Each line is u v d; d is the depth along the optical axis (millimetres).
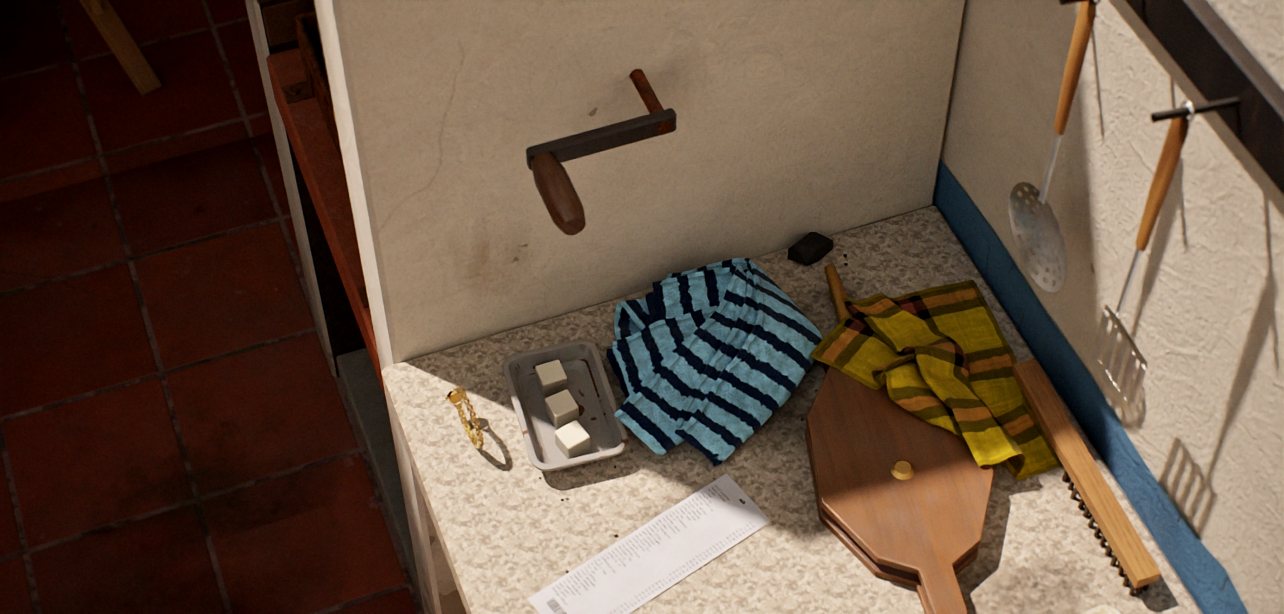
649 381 1912
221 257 3127
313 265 2761
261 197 3212
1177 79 1569
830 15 1835
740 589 1799
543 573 1811
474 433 1915
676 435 1885
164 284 3091
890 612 1783
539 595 1795
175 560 2759
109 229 3167
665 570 1812
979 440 1860
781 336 1918
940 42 1922
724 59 1825
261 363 2987
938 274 2046
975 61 1925
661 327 1943
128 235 3158
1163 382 1739
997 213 1978
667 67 1805
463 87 1728
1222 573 1731
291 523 2799
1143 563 1773
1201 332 1649
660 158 1895
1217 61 1468
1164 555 1827
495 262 1919
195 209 3195
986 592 1797
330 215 2265
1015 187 1760
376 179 1772
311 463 2868
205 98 3363
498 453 1899
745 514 1851
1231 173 1532
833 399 1898
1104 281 1793
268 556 2763
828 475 1840
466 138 1776
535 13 1694
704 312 1953
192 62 3421
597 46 1752
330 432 2903
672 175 1921
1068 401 1943
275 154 3276
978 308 2014
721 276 1982
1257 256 1530
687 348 1914
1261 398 1585
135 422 2916
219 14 3503
